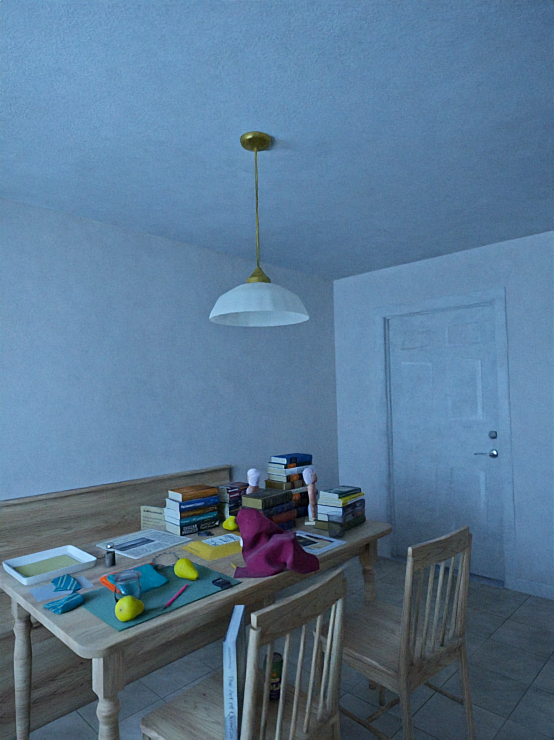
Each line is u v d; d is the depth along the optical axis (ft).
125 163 6.943
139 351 9.707
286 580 6.055
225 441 11.216
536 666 7.813
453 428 12.100
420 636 5.976
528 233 10.520
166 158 6.824
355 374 13.916
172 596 4.994
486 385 11.541
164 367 10.113
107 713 4.262
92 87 5.223
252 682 3.638
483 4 4.215
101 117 5.787
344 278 14.239
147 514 9.131
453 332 12.144
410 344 12.983
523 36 4.611
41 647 6.683
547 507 10.356
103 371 9.137
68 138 6.239
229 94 5.400
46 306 8.433
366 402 13.637
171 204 8.472
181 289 10.514
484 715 6.672
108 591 5.153
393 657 5.520
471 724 5.843
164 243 10.251
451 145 6.643
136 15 4.249
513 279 10.907
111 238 9.378
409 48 4.738
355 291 13.956
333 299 14.492
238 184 7.725
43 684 6.681
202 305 10.910
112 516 8.983
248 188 7.884
